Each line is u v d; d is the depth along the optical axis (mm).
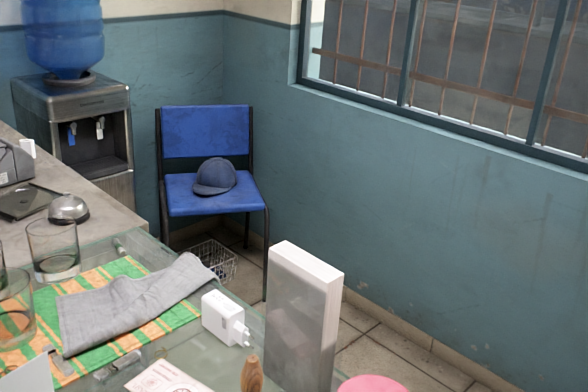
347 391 623
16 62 2066
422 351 2275
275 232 2796
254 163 2775
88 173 2046
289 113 2507
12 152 1297
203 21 2590
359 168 2296
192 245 2911
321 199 2501
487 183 1904
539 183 1776
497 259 1951
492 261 1967
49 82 1973
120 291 945
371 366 2181
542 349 1916
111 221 1195
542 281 1853
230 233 3045
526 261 1875
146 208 2714
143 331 879
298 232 2671
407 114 2127
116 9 2272
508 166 1835
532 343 1937
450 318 2160
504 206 1881
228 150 2579
